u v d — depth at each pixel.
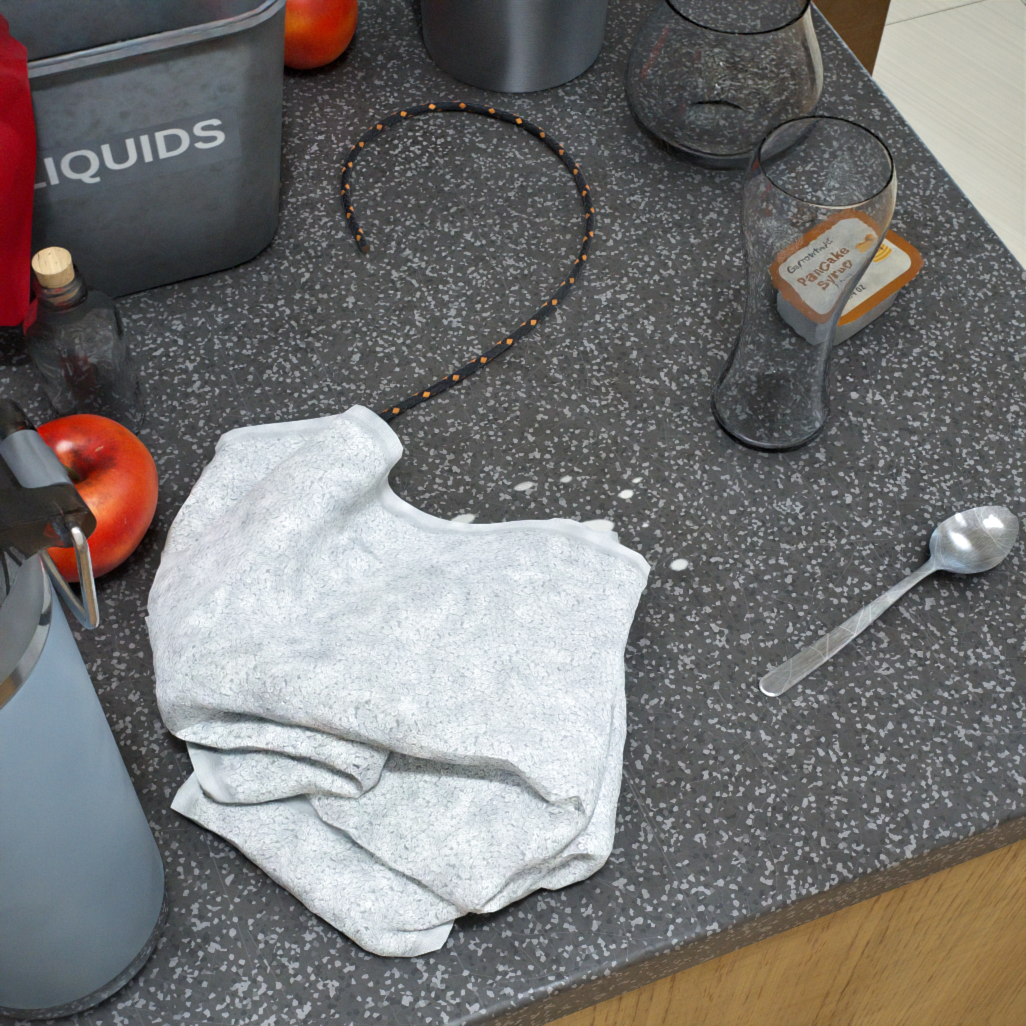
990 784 0.602
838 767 0.606
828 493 0.682
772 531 0.670
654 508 0.676
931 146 2.153
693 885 0.577
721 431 0.701
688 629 0.641
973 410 0.710
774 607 0.648
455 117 0.821
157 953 0.559
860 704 0.622
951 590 0.654
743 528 0.671
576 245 0.768
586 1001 0.575
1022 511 0.678
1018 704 0.623
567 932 0.566
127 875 0.504
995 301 0.750
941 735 0.614
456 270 0.757
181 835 0.586
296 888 0.563
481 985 0.554
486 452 0.693
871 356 0.728
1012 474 0.690
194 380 0.714
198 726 0.582
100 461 0.622
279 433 0.687
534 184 0.793
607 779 0.578
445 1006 0.550
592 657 0.586
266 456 0.677
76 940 0.497
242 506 0.619
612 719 0.580
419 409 0.706
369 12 0.871
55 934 0.486
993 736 0.614
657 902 0.573
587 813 0.541
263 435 0.684
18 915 0.466
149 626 0.621
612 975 0.562
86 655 0.630
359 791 0.571
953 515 0.676
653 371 0.721
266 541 0.591
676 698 0.622
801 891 0.577
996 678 0.630
